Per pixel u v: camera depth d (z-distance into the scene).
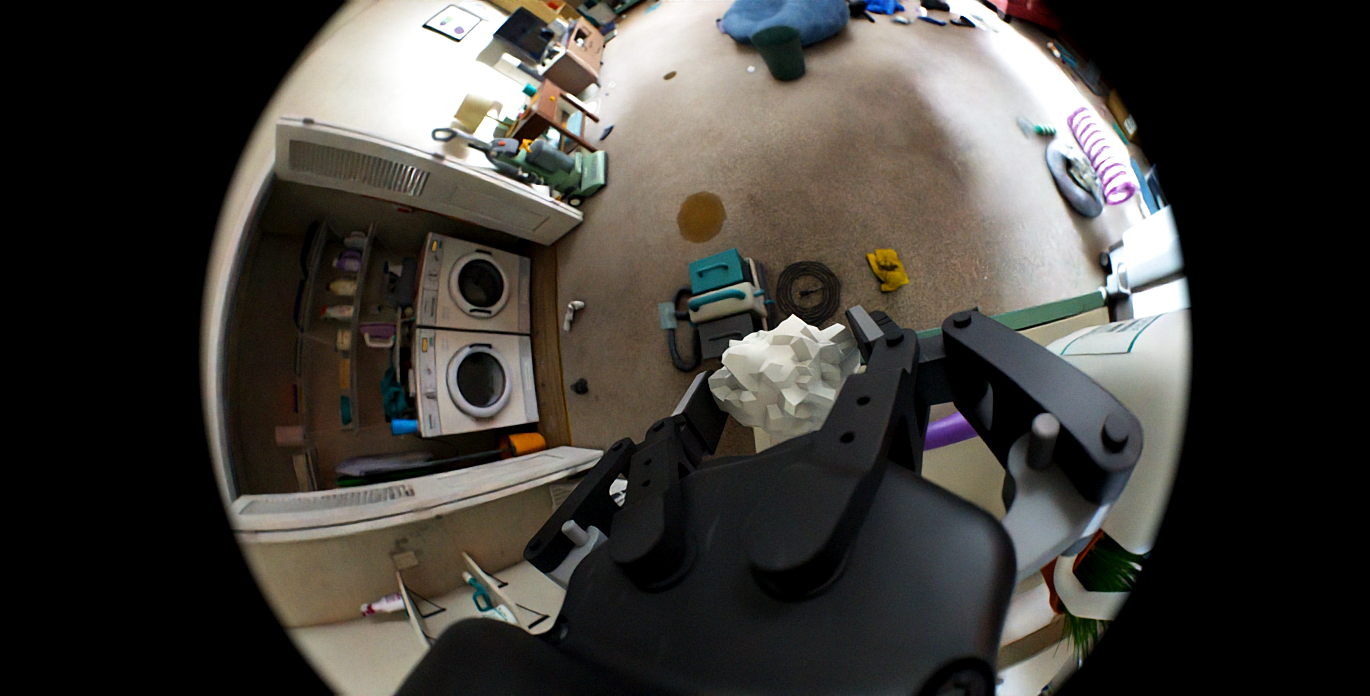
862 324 0.082
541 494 1.323
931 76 0.619
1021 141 0.436
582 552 0.063
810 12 0.642
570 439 1.598
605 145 1.579
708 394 0.121
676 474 0.064
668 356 1.281
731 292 0.797
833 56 0.861
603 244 1.507
